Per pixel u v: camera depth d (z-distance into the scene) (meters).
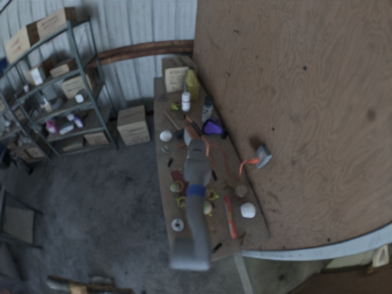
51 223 1.100
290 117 0.467
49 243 0.908
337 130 0.278
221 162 0.905
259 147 0.655
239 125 0.885
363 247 0.131
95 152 1.918
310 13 0.219
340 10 0.119
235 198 0.708
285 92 0.464
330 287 0.458
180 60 1.304
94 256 1.039
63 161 1.735
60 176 1.568
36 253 0.697
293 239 0.461
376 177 0.150
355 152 0.222
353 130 0.223
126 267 1.053
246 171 0.876
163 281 1.018
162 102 1.251
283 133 0.520
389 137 0.111
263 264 1.151
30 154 1.514
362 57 0.135
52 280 0.432
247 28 0.555
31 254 0.629
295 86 0.407
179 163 0.881
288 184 0.516
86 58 1.156
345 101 0.233
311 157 0.391
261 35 0.485
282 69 0.444
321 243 0.307
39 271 0.530
